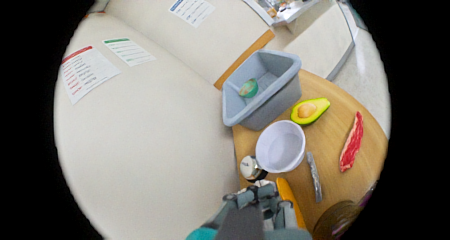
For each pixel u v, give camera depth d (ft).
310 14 1.197
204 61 2.247
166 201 0.435
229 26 1.774
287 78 0.653
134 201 0.293
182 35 1.834
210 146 1.089
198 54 2.140
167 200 0.445
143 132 0.629
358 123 0.261
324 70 2.182
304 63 2.170
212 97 2.028
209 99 1.864
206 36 1.901
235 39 1.959
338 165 0.324
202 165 0.846
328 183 0.323
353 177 0.164
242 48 2.082
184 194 0.553
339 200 0.168
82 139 0.186
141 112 0.708
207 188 0.710
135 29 1.437
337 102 0.505
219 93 2.518
